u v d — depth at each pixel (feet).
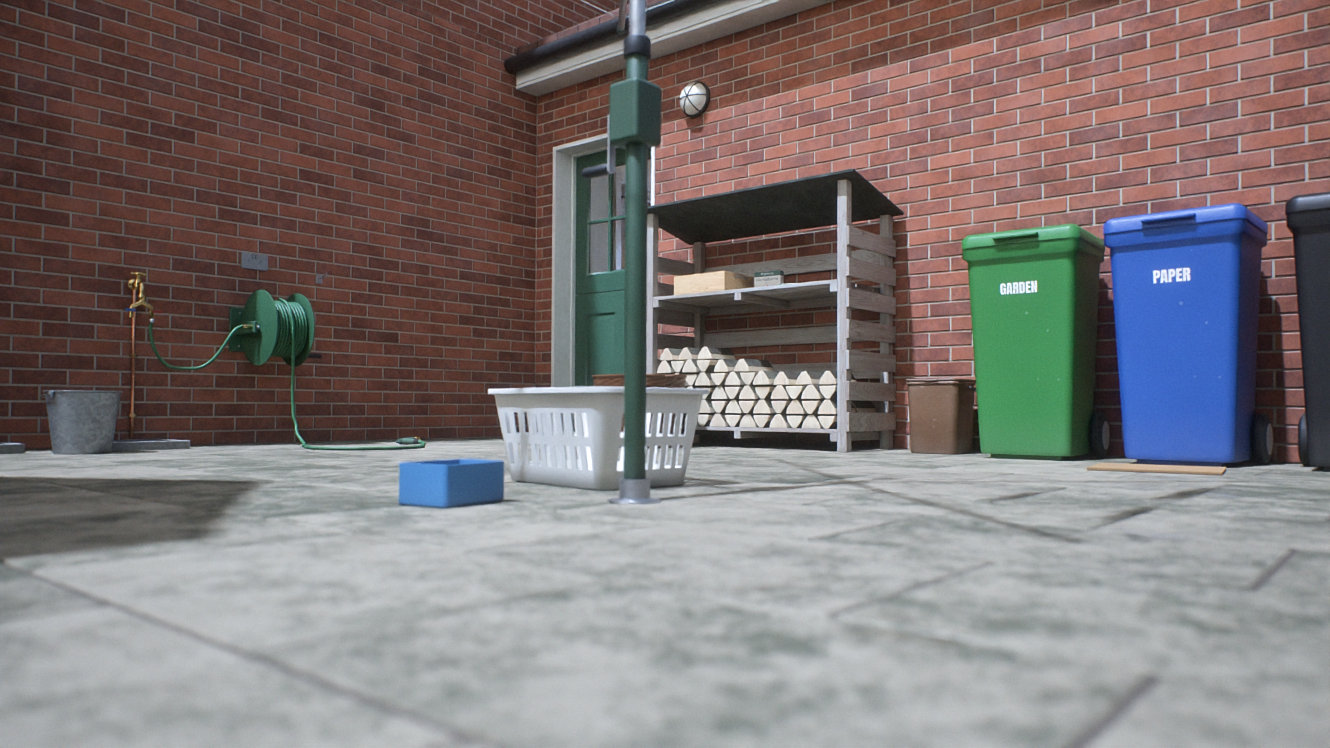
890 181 15.837
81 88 14.539
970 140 14.938
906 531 5.161
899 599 3.318
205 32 15.984
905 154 15.669
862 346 16.110
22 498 6.772
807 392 14.994
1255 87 12.412
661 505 6.448
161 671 2.390
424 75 19.402
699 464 11.137
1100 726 2.039
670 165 19.074
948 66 15.210
